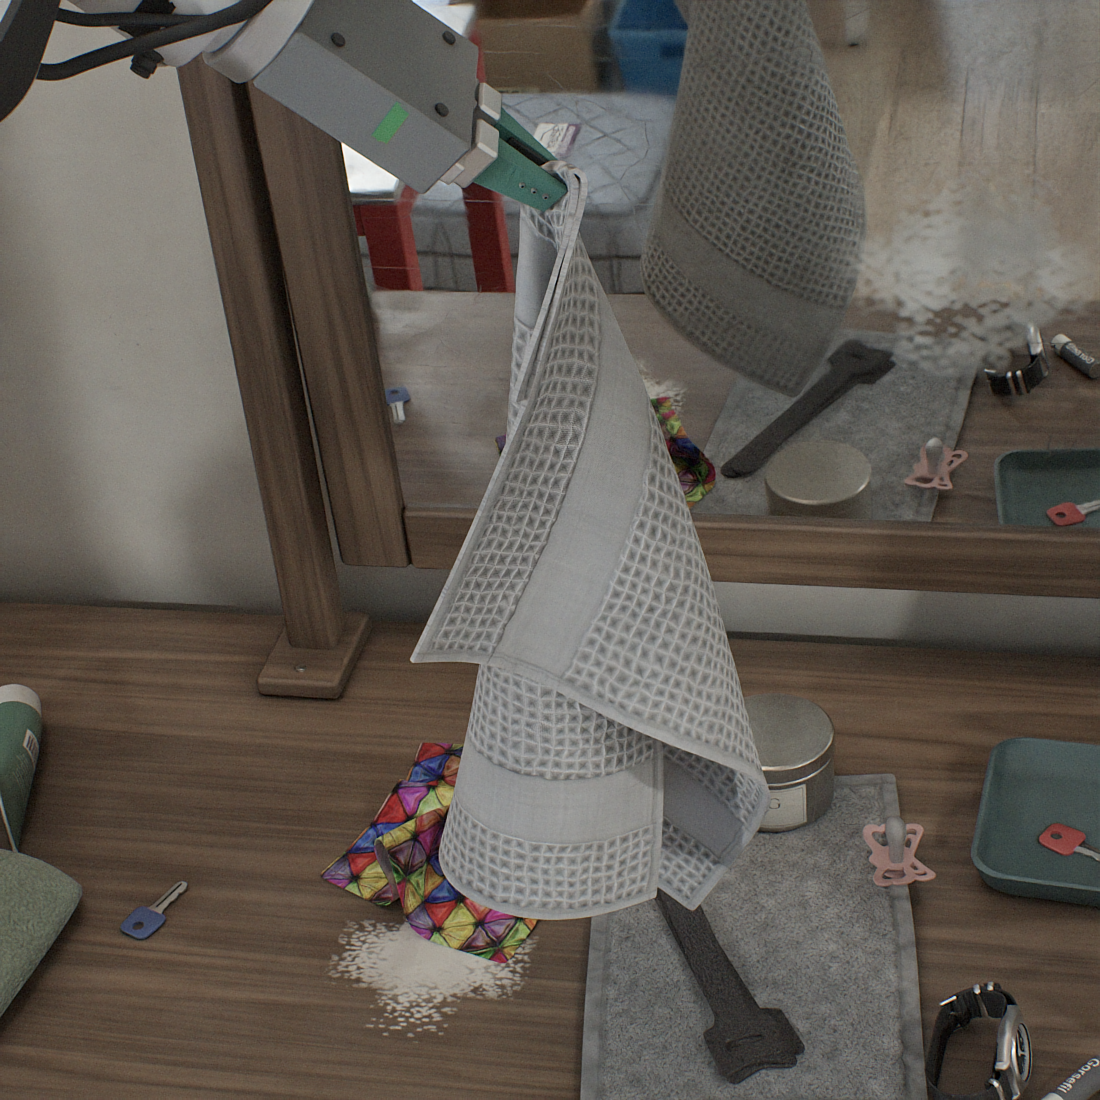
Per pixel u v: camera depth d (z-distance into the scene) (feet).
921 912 3.907
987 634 4.632
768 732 4.101
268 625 4.901
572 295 2.943
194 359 4.666
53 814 4.385
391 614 4.959
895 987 3.736
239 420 4.734
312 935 4.005
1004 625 4.609
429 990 3.854
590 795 3.346
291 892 4.114
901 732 4.357
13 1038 3.848
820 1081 3.567
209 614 4.962
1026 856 3.989
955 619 4.628
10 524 5.051
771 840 4.092
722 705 3.295
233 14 2.525
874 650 4.603
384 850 4.020
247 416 4.393
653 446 3.124
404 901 3.971
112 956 4.007
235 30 2.605
